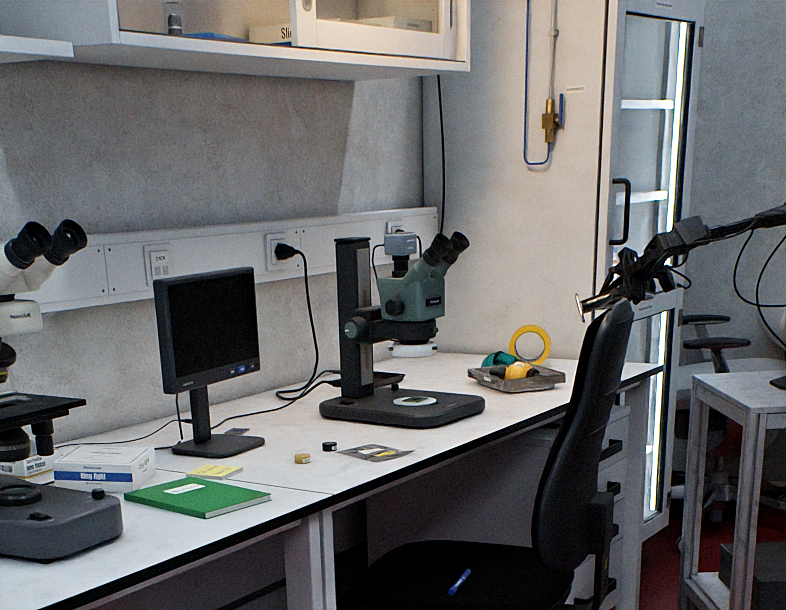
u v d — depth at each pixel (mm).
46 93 2389
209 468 2260
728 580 3346
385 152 3337
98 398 2614
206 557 1899
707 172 4425
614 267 3011
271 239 2871
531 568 2578
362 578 2556
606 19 3102
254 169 2910
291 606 2164
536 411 2704
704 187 4446
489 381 2968
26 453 1817
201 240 2690
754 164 4332
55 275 2375
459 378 3156
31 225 1632
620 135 3729
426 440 2462
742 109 4304
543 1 3170
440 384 3081
